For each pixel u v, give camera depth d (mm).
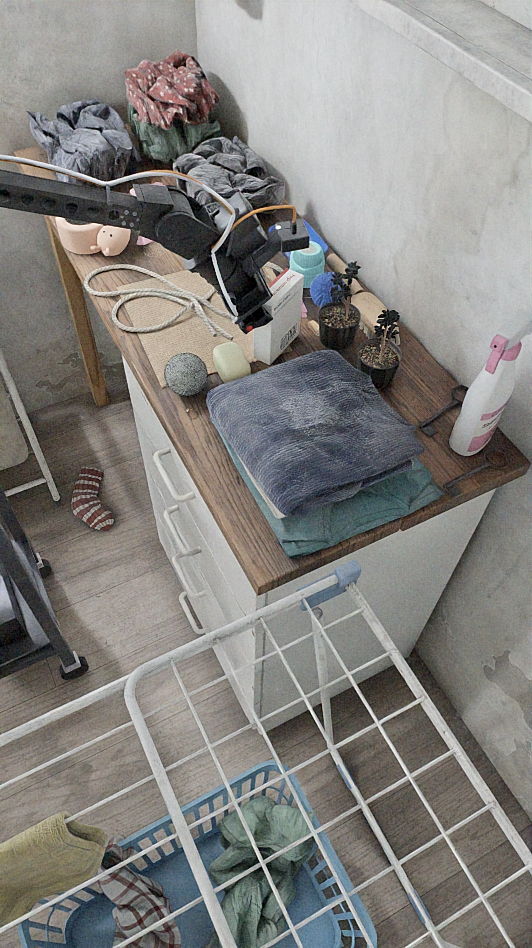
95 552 1935
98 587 1870
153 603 1844
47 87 1543
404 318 1257
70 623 1805
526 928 1414
